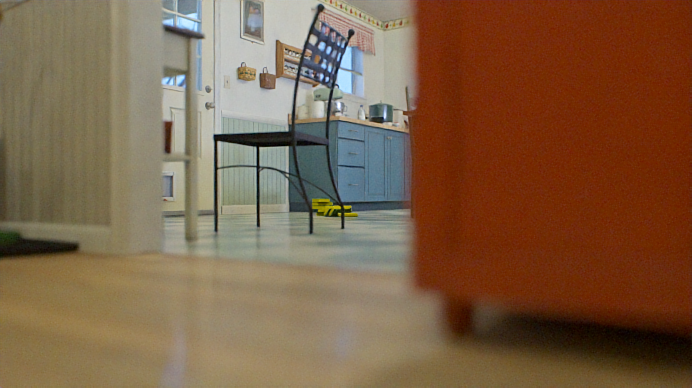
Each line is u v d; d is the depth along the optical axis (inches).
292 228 114.41
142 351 24.85
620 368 22.30
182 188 180.77
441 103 25.71
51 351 24.82
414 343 26.17
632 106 21.68
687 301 20.42
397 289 41.11
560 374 21.61
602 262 22.28
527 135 23.89
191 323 30.30
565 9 23.03
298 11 229.28
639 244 21.56
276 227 117.87
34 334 27.83
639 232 21.56
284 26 222.08
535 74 23.70
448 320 27.07
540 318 31.38
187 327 29.39
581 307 22.43
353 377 21.34
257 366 22.71
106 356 24.07
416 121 26.41
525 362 23.16
